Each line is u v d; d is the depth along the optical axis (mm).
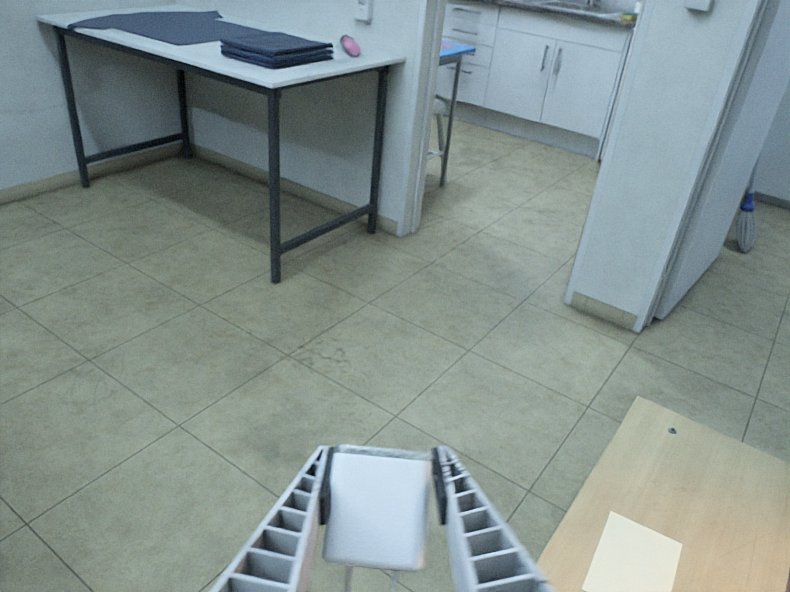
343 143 2913
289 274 2556
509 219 3216
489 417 1933
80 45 2887
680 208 2138
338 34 2685
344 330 2257
